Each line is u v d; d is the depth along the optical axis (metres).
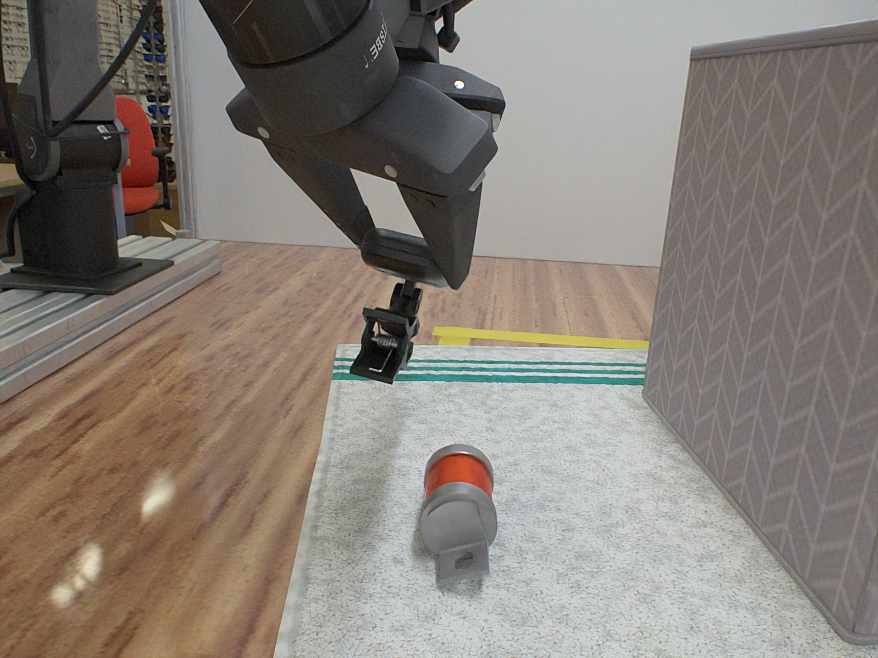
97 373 0.591
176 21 1.004
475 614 0.329
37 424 0.500
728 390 0.434
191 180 1.085
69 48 0.640
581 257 1.072
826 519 0.336
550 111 1.013
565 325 0.771
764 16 0.950
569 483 0.445
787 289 0.372
